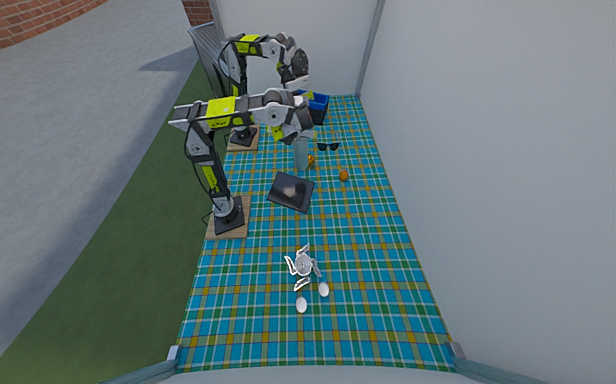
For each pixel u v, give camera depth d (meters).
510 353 0.456
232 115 0.418
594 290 0.348
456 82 0.546
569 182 0.359
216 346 0.603
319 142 1.075
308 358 0.577
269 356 0.584
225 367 0.577
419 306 0.638
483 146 0.476
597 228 0.340
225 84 2.024
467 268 0.527
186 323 0.640
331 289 0.671
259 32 1.039
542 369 0.413
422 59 0.676
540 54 0.394
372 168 0.956
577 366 0.374
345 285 0.676
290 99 0.452
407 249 0.736
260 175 0.964
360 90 1.267
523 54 0.415
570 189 0.359
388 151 0.911
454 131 0.550
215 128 0.448
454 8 0.563
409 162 0.750
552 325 0.391
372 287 0.670
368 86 1.136
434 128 0.620
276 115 0.442
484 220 0.478
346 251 0.740
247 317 0.638
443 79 0.588
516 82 0.422
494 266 0.465
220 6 0.964
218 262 0.739
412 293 0.658
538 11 0.402
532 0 0.411
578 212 0.353
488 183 0.467
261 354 0.587
